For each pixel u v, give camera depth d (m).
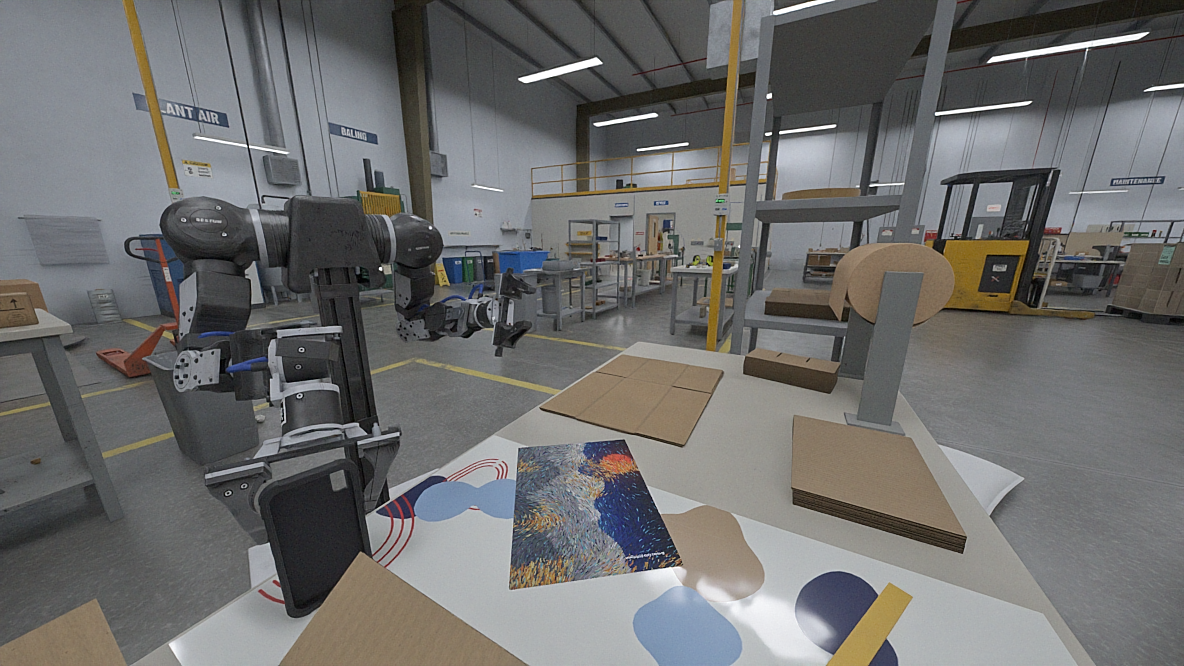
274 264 0.615
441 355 3.829
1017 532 1.483
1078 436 2.222
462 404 2.670
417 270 0.792
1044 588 1.239
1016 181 6.259
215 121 6.296
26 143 4.754
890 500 0.511
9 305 1.317
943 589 0.408
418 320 0.817
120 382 3.069
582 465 0.638
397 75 8.992
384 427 2.335
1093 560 1.347
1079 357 3.776
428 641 0.183
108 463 1.938
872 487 0.538
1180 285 5.201
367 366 0.739
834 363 1.000
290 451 0.393
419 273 0.798
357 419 0.742
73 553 1.372
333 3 7.626
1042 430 2.296
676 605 0.392
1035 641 0.353
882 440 0.667
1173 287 5.238
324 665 0.188
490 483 0.591
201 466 1.919
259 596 0.399
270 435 2.232
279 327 0.449
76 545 1.409
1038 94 11.700
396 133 9.143
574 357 3.768
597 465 0.639
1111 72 10.914
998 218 12.722
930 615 0.380
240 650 0.346
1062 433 2.259
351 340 0.711
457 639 0.181
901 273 0.704
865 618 0.375
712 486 0.585
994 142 12.393
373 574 0.215
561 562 0.444
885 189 14.030
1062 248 10.739
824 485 0.543
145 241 5.573
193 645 0.350
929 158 13.256
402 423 2.387
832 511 0.519
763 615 0.381
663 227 14.067
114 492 1.528
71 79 4.995
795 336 4.624
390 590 0.206
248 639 0.356
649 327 5.106
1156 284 5.399
